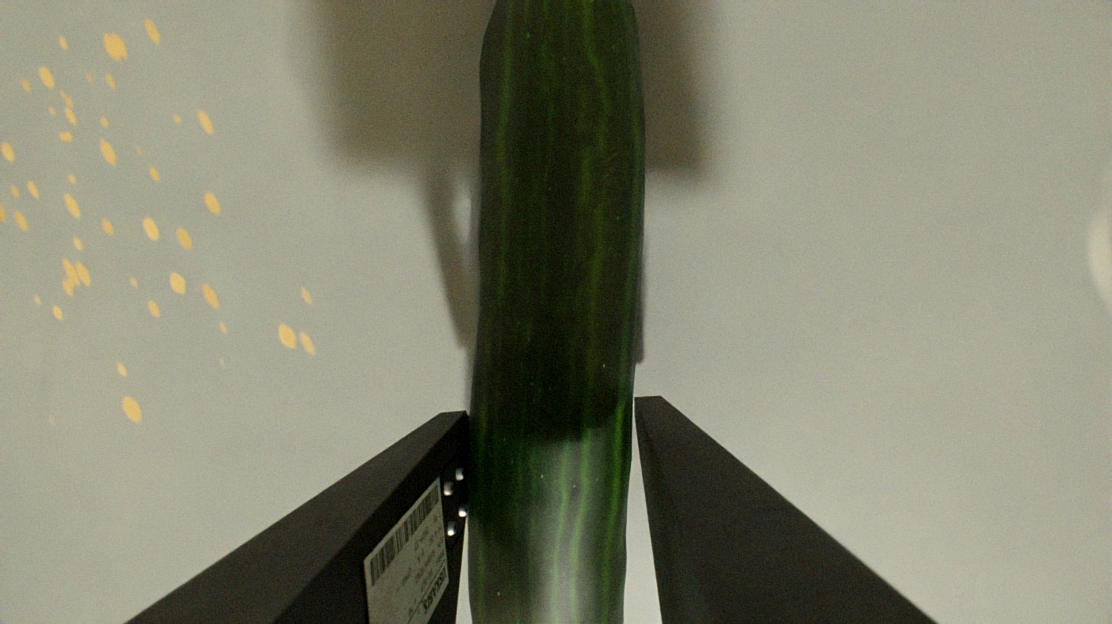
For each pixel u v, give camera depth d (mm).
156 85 164
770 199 141
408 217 156
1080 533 138
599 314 115
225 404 172
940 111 133
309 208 161
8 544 191
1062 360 134
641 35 142
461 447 131
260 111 160
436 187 154
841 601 50
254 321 167
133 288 172
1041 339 135
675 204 145
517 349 116
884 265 138
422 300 158
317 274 162
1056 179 131
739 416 148
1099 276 131
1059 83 129
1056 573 140
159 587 183
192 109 163
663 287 147
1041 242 132
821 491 146
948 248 136
